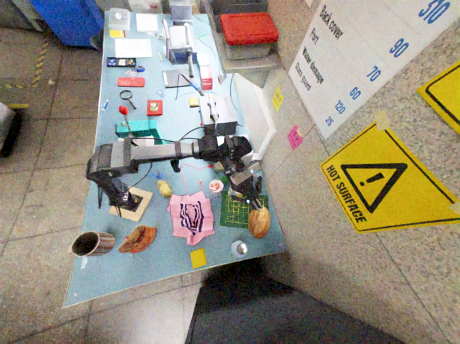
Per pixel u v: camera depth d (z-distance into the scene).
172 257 0.746
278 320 0.535
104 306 1.277
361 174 0.411
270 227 0.823
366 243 0.432
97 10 2.325
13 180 1.633
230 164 0.531
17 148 1.767
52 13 2.128
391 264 0.389
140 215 0.799
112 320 1.249
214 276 1.376
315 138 0.536
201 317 0.688
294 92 0.609
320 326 0.470
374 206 0.395
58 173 1.679
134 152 0.459
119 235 0.774
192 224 0.761
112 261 0.732
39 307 1.273
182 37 1.279
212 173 0.930
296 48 0.577
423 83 0.302
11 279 1.335
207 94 1.192
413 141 0.319
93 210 0.815
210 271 1.388
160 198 0.855
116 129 0.769
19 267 1.364
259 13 0.672
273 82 0.742
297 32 0.566
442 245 0.312
